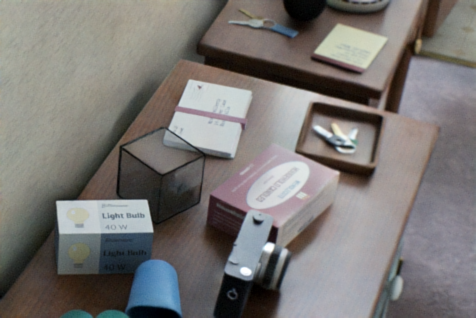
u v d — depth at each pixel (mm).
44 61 1450
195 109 1769
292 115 1787
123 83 1764
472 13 3817
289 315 1440
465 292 2751
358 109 1771
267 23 2051
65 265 1473
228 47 1981
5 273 1516
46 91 1483
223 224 1556
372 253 1540
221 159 1690
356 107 1812
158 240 1542
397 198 1635
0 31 1307
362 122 1771
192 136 1714
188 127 1732
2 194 1437
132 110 1841
